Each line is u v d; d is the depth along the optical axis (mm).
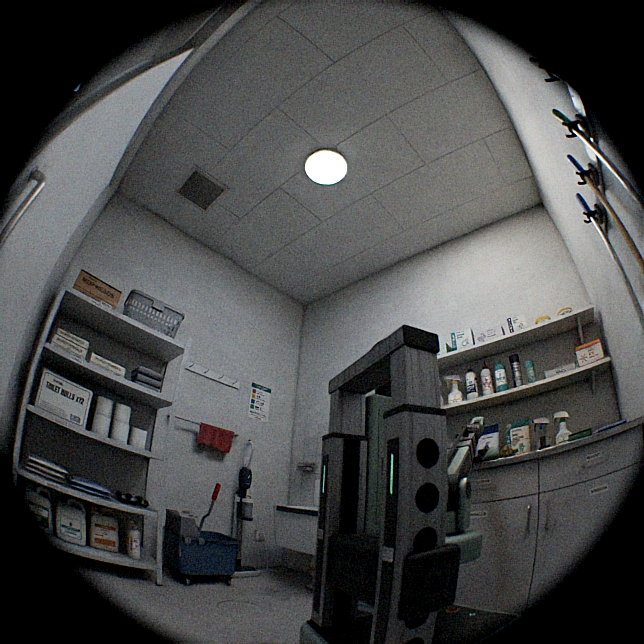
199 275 2462
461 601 838
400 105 1429
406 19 899
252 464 2319
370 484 872
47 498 911
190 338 1822
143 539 1405
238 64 1201
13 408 977
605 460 708
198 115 1492
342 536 721
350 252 2626
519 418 1515
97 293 1451
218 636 709
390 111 1476
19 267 519
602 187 579
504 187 1820
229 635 742
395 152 1740
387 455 617
